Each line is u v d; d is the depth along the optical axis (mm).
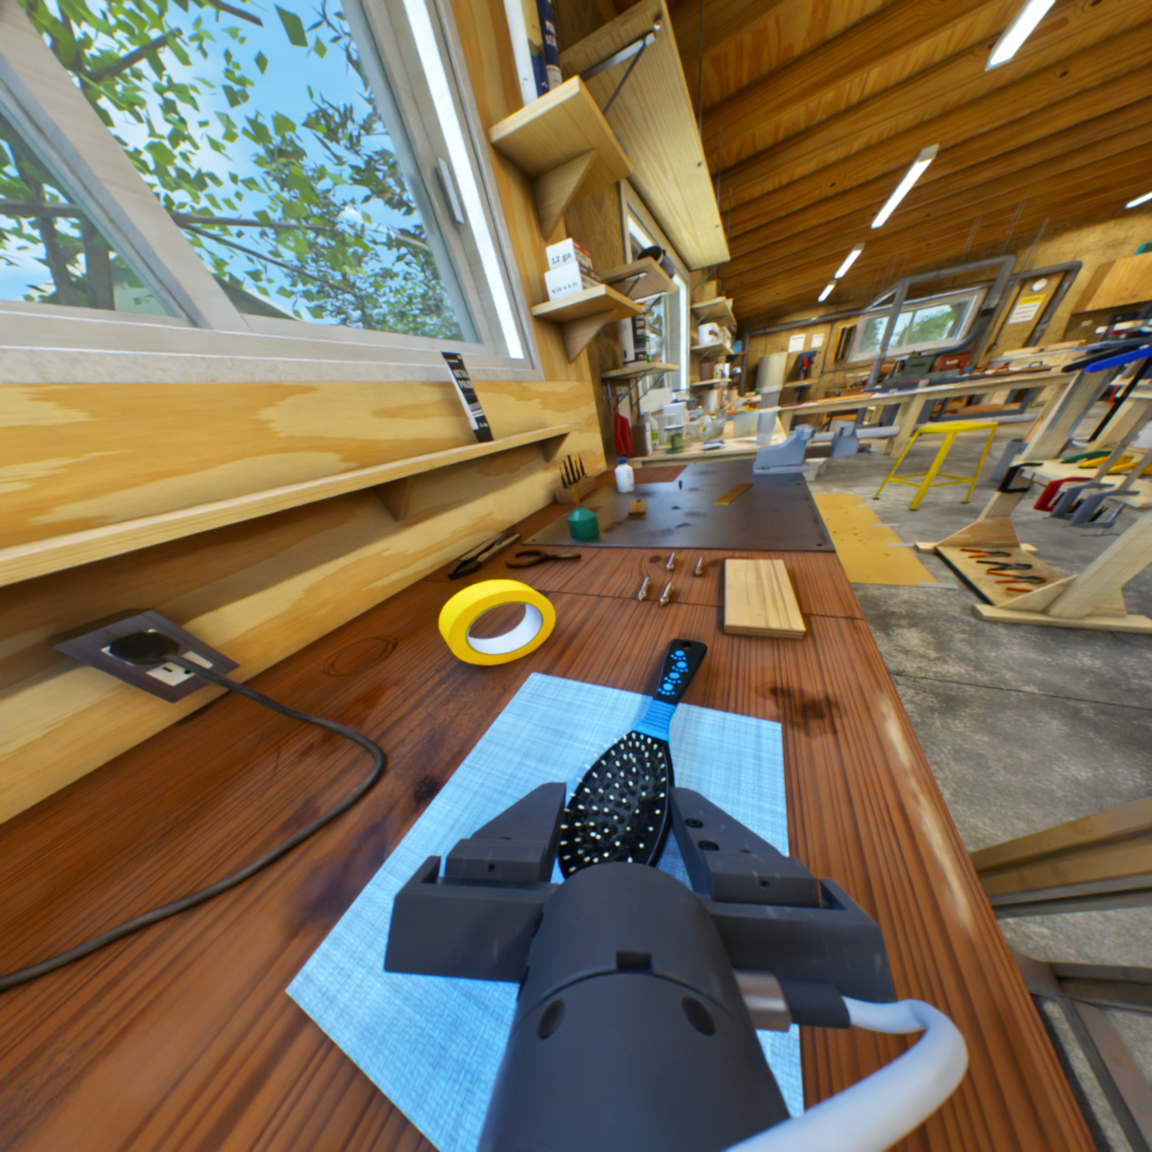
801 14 1175
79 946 184
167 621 301
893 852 174
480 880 116
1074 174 2955
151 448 311
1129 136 2511
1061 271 4617
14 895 218
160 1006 162
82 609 288
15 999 172
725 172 1923
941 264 4913
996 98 1788
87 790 285
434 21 514
